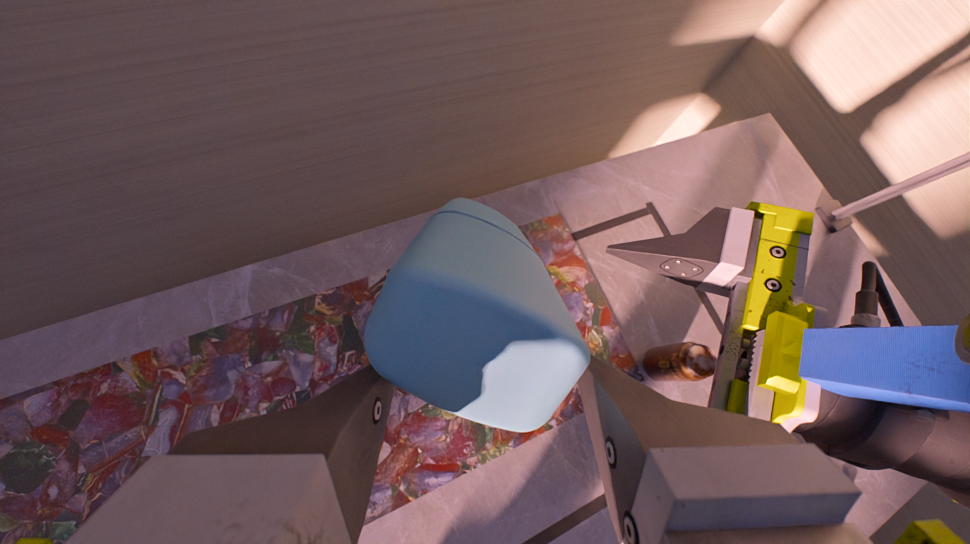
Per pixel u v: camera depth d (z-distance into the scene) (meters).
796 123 1.002
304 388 0.437
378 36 0.578
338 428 0.080
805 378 0.139
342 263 0.497
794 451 0.070
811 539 0.063
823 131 0.950
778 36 0.970
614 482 0.091
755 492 0.062
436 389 0.103
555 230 0.571
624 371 0.514
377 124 0.760
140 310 0.435
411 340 0.097
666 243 0.196
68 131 0.513
